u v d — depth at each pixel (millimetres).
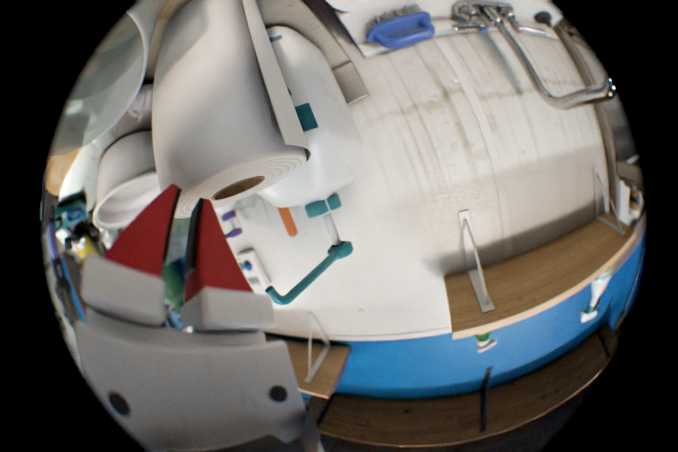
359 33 225
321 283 481
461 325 221
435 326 406
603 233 108
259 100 83
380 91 298
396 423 454
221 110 69
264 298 57
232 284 54
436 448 586
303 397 922
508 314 185
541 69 135
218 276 51
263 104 85
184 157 65
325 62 217
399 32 200
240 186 140
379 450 766
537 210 248
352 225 401
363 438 416
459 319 235
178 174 67
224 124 71
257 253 536
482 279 246
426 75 258
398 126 310
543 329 284
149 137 177
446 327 396
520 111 207
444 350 423
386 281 414
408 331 437
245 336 53
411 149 316
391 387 559
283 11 117
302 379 429
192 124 64
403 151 322
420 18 159
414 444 317
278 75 90
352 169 241
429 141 300
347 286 455
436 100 270
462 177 297
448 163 300
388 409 542
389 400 591
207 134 67
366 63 285
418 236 360
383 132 323
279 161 101
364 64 287
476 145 269
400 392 557
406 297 409
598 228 130
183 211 96
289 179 197
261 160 84
